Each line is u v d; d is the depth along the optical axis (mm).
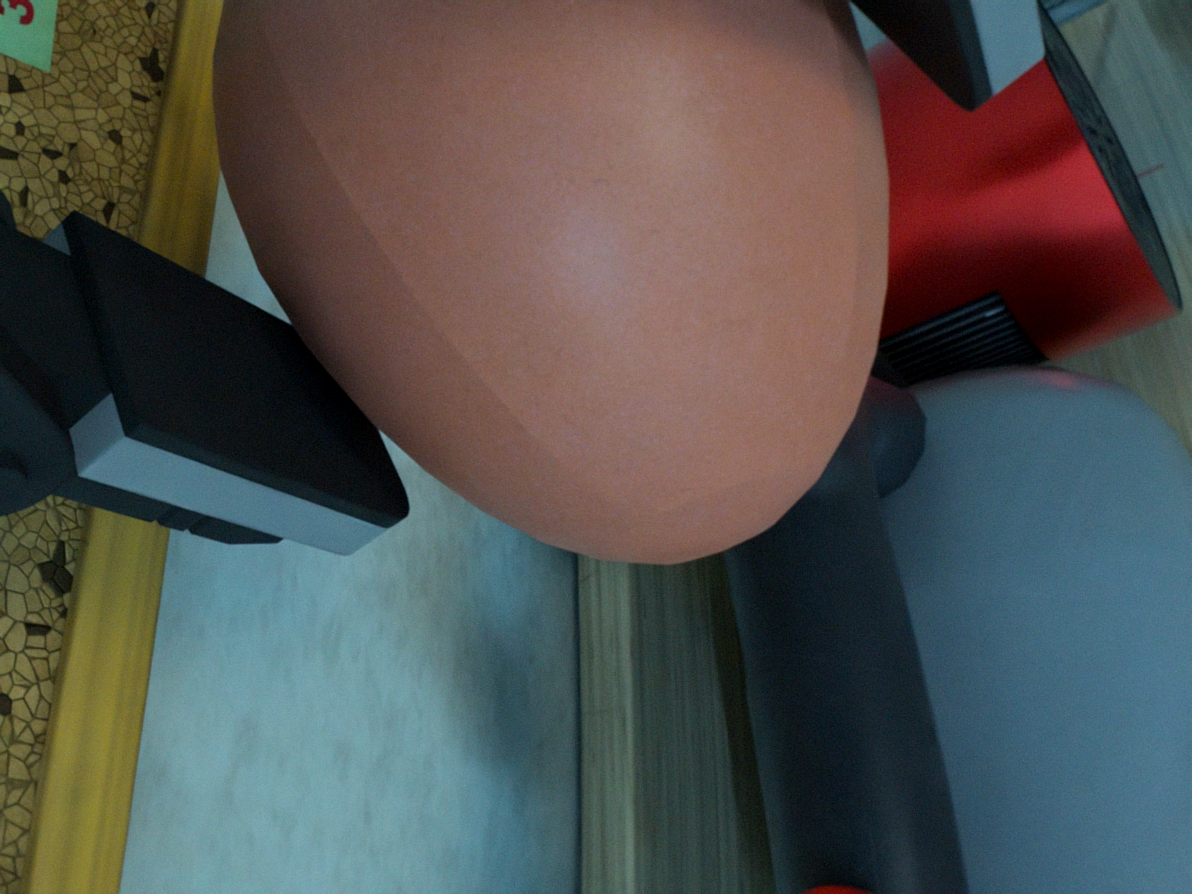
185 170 229
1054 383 175
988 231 203
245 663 215
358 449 100
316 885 207
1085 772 138
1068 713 143
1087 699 142
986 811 146
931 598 165
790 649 141
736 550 155
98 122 226
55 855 165
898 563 172
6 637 178
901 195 215
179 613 210
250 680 214
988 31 65
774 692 142
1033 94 191
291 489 88
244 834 202
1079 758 140
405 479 258
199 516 95
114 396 77
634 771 245
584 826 249
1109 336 209
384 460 104
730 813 261
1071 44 266
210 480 83
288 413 94
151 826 192
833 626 138
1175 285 217
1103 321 203
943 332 222
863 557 142
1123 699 140
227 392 87
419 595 248
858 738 130
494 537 269
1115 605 147
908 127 213
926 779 126
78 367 76
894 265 219
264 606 222
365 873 214
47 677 179
